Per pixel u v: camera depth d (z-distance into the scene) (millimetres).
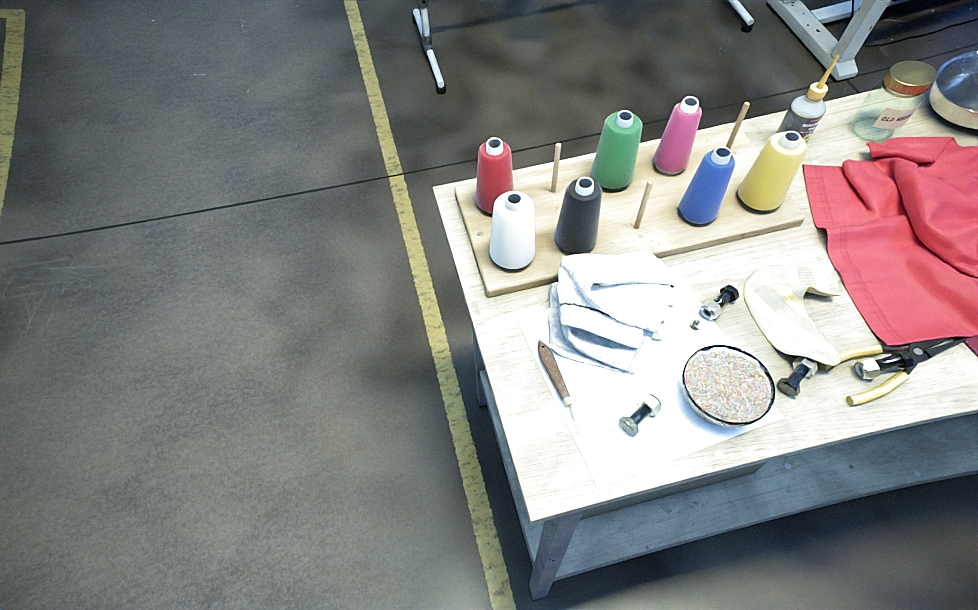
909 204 865
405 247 1892
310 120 2208
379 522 1444
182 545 1427
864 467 1286
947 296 802
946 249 826
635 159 868
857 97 1031
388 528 1436
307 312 1764
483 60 2386
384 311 1763
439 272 1838
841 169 942
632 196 900
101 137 2157
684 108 837
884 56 2336
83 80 2313
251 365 1673
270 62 2384
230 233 1927
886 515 1451
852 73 2251
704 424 725
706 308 789
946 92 1009
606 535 1213
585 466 699
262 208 1983
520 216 745
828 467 1286
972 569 1400
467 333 1720
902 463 1292
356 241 1906
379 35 2475
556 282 809
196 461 1531
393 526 1438
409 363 1670
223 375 1658
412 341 1707
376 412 1593
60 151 2118
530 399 744
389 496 1476
